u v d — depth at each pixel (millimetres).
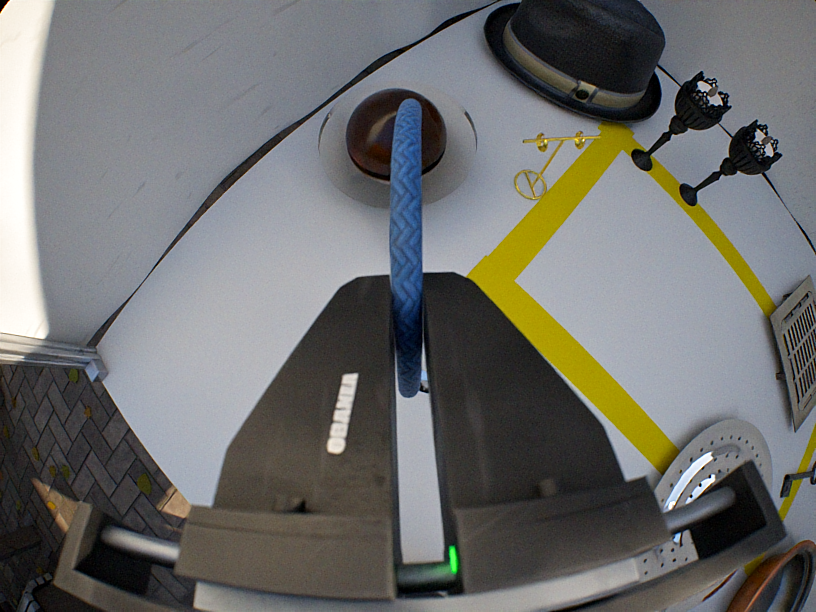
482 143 351
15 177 126
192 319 308
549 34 310
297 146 345
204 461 284
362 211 332
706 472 280
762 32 219
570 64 326
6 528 872
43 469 985
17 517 898
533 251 330
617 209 344
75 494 982
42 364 215
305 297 315
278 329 309
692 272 335
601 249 334
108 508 986
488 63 376
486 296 95
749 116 333
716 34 282
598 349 315
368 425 65
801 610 210
